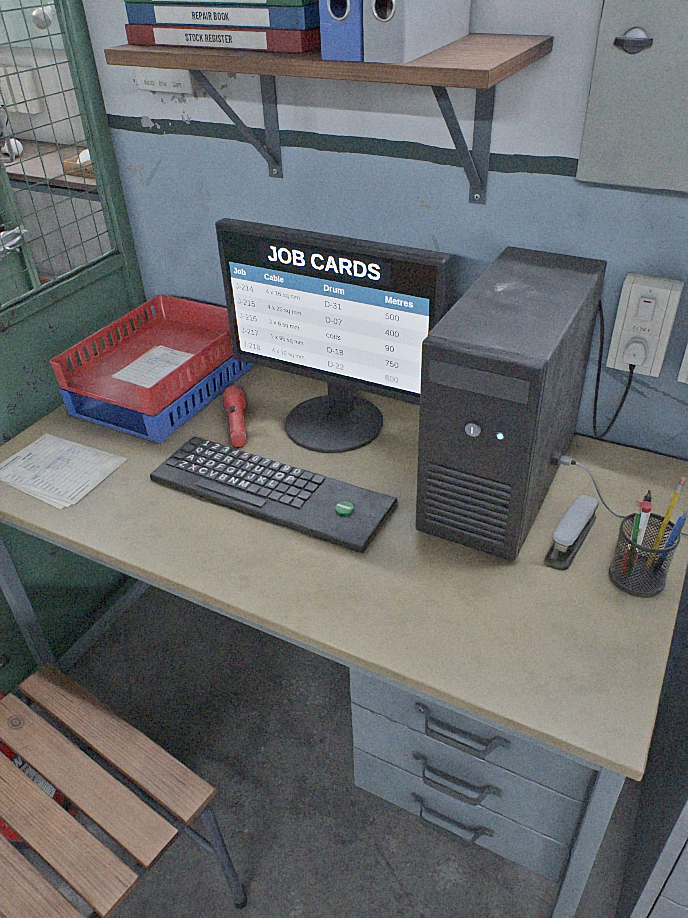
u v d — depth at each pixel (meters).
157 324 1.695
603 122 1.038
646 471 1.317
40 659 1.641
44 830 1.123
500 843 1.206
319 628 1.052
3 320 1.466
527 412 0.970
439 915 1.423
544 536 1.190
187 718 1.789
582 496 1.201
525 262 1.189
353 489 1.276
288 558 1.167
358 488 1.278
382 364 1.313
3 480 1.349
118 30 1.433
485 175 1.250
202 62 1.053
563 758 1.000
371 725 1.191
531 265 1.179
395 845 1.532
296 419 1.465
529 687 0.962
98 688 1.866
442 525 1.156
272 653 1.938
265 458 1.356
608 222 1.202
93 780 1.185
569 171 1.187
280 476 1.306
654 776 1.433
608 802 0.951
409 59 0.943
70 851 1.096
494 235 1.305
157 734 1.756
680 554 1.148
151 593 2.122
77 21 1.434
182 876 1.495
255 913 1.436
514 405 0.973
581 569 1.129
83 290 1.650
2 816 1.142
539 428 1.012
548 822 1.105
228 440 1.433
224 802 1.617
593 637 1.024
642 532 1.058
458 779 1.157
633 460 1.344
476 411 1.007
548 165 1.197
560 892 1.137
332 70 0.971
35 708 1.824
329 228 1.457
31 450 1.423
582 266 1.169
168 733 1.757
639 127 1.020
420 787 1.228
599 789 0.945
